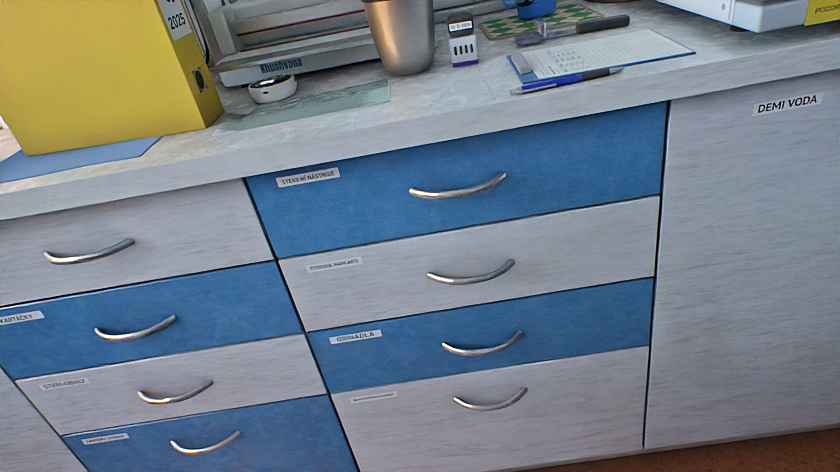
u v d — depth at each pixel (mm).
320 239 747
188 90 716
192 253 751
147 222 722
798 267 804
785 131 686
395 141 642
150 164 653
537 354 882
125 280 772
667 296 825
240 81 906
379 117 652
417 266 778
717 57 616
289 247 752
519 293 812
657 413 972
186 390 896
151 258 753
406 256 768
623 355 890
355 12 909
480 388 920
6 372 863
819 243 782
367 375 893
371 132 635
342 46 834
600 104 627
